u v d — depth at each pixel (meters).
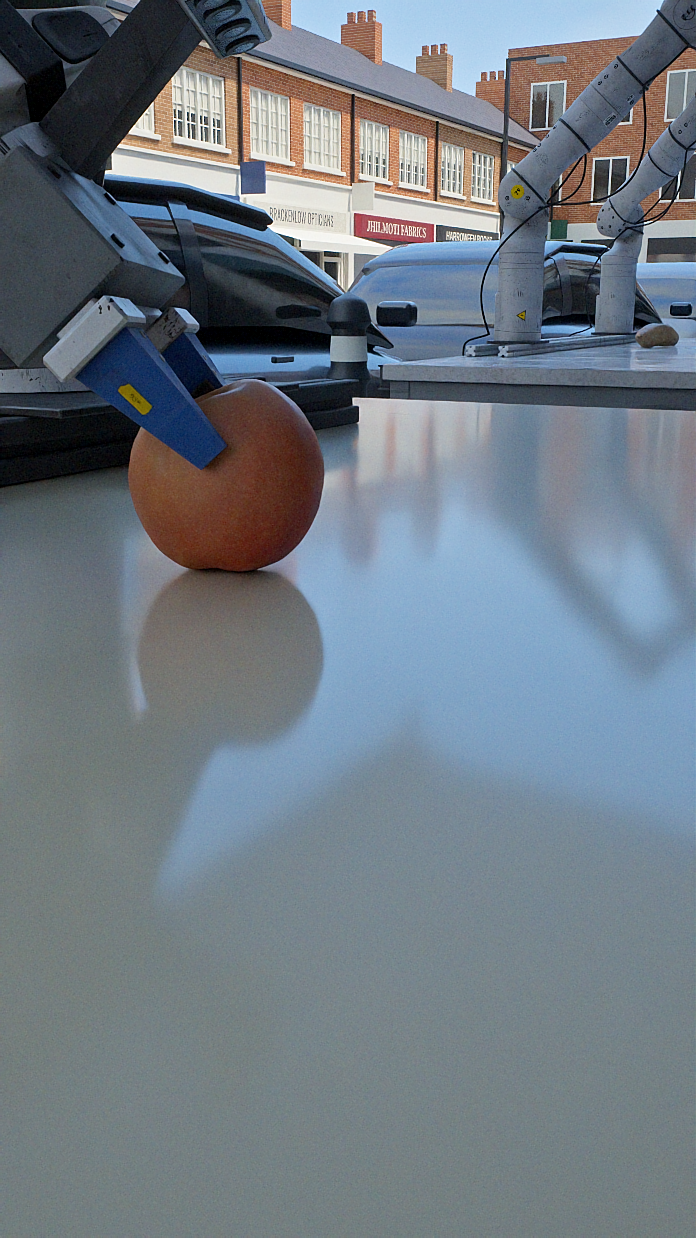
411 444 0.969
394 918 0.221
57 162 0.471
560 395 1.922
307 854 0.247
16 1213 0.150
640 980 0.201
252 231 4.424
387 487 0.741
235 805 0.271
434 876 0.237
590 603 0.454
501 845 0.251
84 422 0.797
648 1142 0.162
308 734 0.316
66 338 0.425
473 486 0.746
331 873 0.239
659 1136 0.164
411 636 0.409
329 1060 0.180
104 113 0.462
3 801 0.273
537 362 2.108
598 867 0.241
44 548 0.555
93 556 0.538
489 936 0.215
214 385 0.533
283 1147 0.161
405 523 0.620
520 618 0.432
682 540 0.576
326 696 0.346
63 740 0.311
